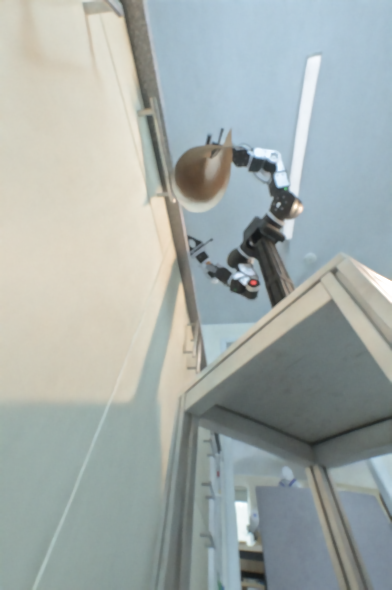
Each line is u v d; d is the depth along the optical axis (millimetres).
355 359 403
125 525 349
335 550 493
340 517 523
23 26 229
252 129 1752
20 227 196
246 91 1638
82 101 302
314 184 1948
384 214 2072
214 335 2858
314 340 382
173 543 347
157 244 566
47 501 215
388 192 1969
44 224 220
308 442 599
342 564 484
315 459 579
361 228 2150
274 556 1398
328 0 1433
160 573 333
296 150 1763
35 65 235
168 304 632
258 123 1731
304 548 1394
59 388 226
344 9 1449
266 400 502
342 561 485
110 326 320
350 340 377
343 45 1519
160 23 1500
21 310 191
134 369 390
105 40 387
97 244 302
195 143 1820
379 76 1590
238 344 405
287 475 3004
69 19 300
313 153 1824
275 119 1715
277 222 951
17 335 187
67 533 239
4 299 178
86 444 264
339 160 1846
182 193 593
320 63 1559
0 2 211
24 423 192
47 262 219
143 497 412
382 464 1760
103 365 299
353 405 486
